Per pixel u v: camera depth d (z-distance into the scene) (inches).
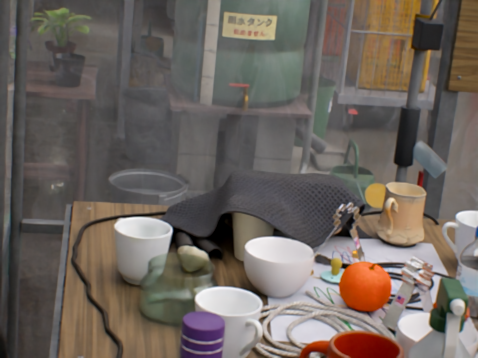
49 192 164.19
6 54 67.49
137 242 60.53
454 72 88.79
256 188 69.05
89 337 55.37
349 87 219.10
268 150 165.80
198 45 158.51
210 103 160.83
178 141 163.69
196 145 164.16
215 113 162.93
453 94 89.97
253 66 158.78
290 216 67.37
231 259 67.30
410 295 58.74
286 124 164.83
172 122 177.93
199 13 158.28
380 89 219.62
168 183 148.26
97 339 55.24
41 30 157.34
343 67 211.11
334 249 70.58
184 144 163.88
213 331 38.34
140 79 209.56
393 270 68.07
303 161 172.13
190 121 162.85
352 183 156.11
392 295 63.90
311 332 58.37
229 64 158.50
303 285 64.40
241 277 64.73
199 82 160.85
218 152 193.31
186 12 160.32
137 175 148.51
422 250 71.97
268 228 66.34
